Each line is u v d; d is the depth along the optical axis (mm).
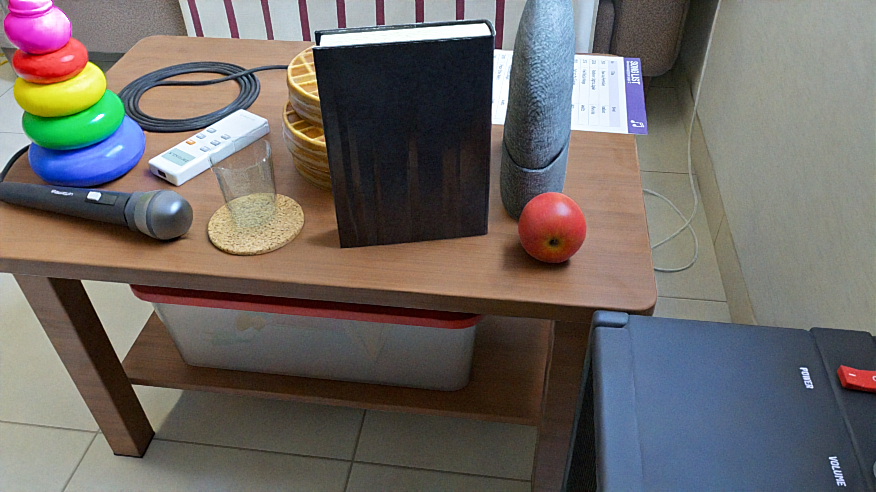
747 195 1202
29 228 748
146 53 1067
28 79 727
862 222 791
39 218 761
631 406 487
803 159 972
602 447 464
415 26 603
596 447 476
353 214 685
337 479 1004
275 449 1043
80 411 1103
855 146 821
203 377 984
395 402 945
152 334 1048
